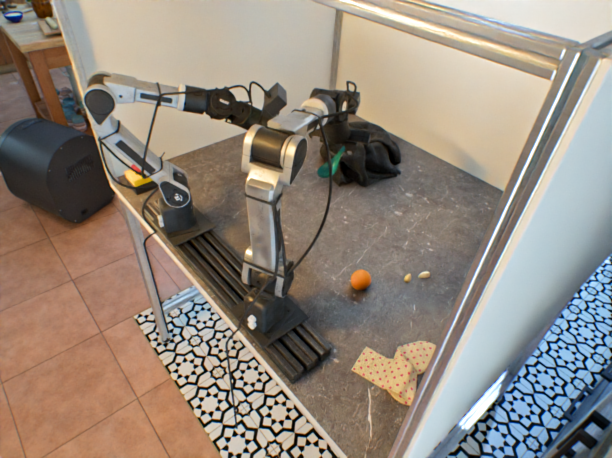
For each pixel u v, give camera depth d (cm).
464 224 127.7
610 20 102.3
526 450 164.9
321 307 102.1
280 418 170.4
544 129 27.9
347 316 100.4
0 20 269.1
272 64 156.5
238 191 136.0
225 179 140.8
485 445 165.6
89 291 215.5
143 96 90.7
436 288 108.1
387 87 161.1
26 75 314.0
